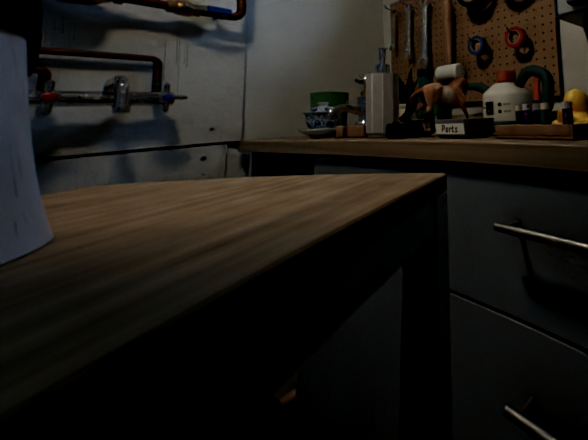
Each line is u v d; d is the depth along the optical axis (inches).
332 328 7.09
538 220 18.51
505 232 18.13
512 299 19.29
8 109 7.78
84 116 36.89
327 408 28.88
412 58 55.26
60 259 7.28
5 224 7.48
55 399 3.74
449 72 46.37
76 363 3.99
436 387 11.77
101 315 4.87
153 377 4.37
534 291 18.50
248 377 5.47
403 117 33.61
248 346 5.45
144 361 4.28
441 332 12.16
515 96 35.56
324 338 6.89
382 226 8.78
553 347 17.80
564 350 17.46
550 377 17.87
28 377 3.93
